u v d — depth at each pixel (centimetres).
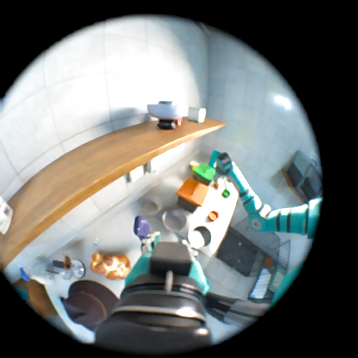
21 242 5.9
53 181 15.7
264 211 22.1
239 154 79.1
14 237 5.4
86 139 29.4
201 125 41.4
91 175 16.1
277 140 36.9
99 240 48.9
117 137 28.6
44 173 18.5
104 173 16.2
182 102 51.0
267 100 25.0
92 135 30.2
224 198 66.0
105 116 29.4
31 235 7.9
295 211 7.8
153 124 38.5
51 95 11.7
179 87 41.6
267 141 47.0
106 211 54.8
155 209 63.3
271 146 45.3
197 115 42.7
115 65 17.6
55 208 11.2
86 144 27.7
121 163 18.0
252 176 76.4
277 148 40.2
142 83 29.1
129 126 38.0
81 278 31.4
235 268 79.7
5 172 8.7
